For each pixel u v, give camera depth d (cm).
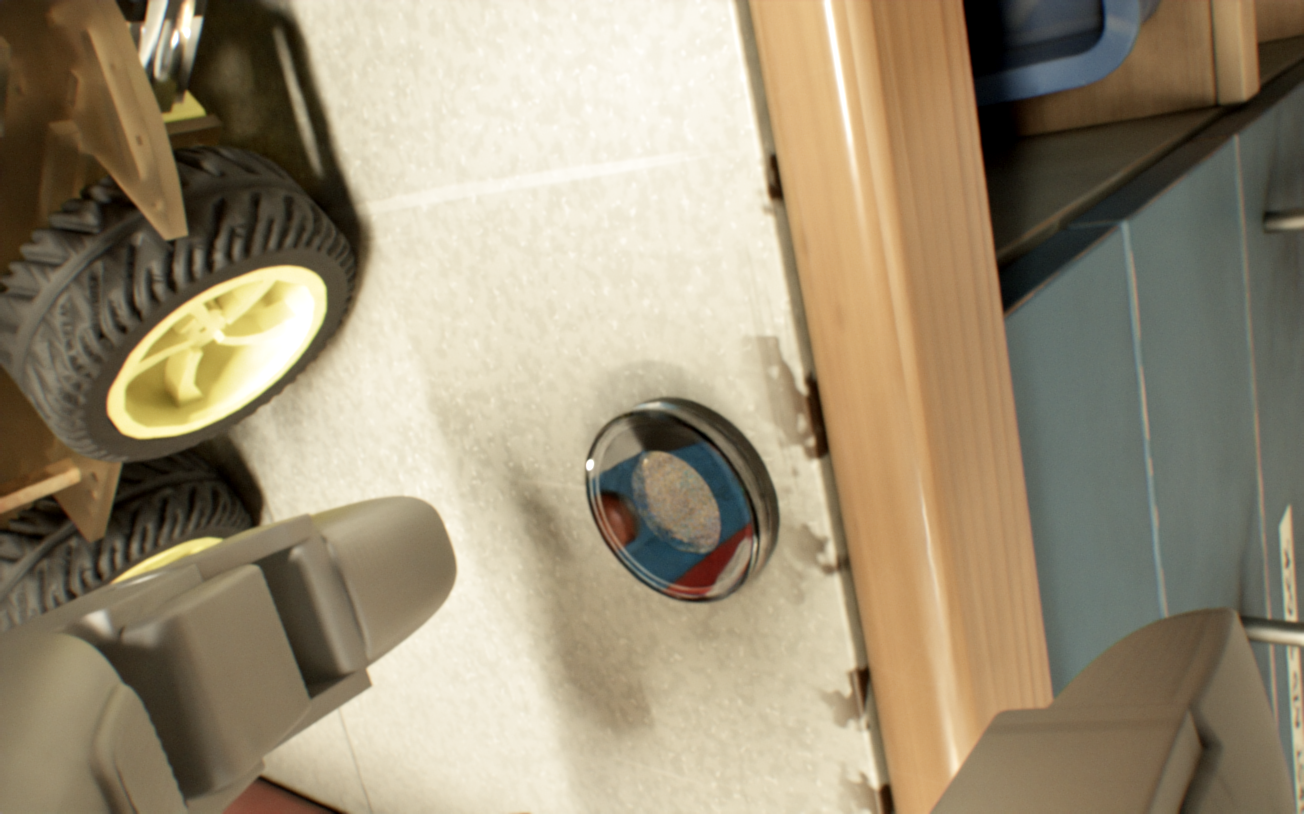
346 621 15.0
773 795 20.5
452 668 25.8
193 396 22.3
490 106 18.8
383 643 15.4
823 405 16.9
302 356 23.1
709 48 15.8
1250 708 8.5
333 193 22.3
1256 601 45.0
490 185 19.5
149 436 21.3
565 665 23.1
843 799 19.4
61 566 24.3
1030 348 24.9
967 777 7.7
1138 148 41.6
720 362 17.7
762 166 16.0
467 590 24.3
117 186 18.4
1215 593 39.3
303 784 33.2
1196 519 37.1
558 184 18.5
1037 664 19.7
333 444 25.6
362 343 23.5
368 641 15.2
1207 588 38.4
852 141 15.0
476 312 20.9
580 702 23.2
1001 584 18.3
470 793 27.3
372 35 20.0
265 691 12.3
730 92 15.9
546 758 24.7
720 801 21.5
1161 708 7.7
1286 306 50.0
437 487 23.7
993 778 7.5
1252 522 44.3
